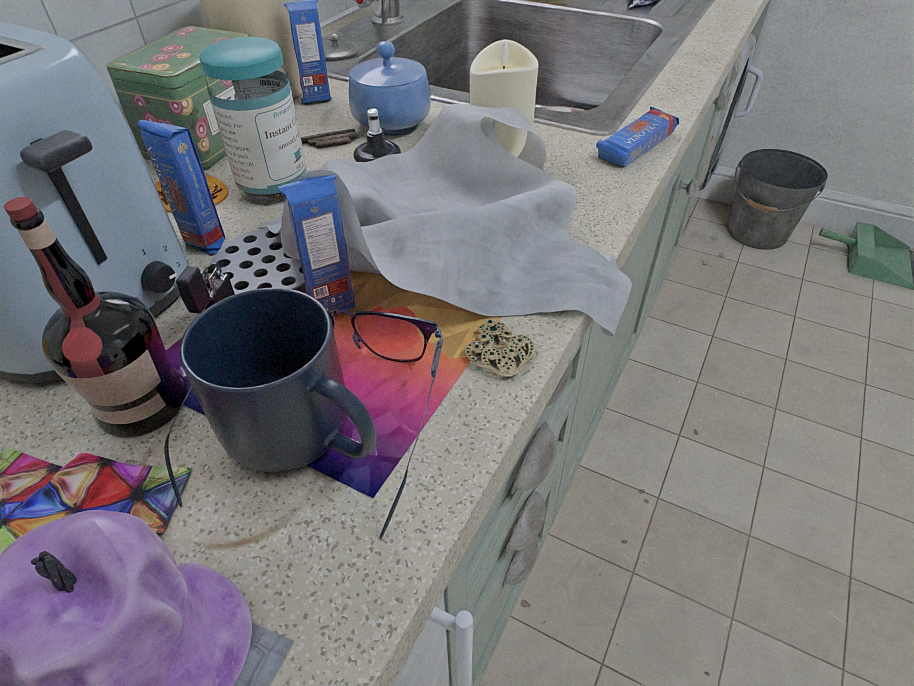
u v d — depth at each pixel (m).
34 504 0.348
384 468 0.383
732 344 1.739
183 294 0.416
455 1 1.064
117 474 0.379
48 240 0.316
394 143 0.658
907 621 1.192
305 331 0.391
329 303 0.468
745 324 1.797
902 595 1.228
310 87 0.752
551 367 0.444
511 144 0.653
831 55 1.837
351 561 0.341
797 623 1.191
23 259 0.376
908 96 1.811
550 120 0.722
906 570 1.264
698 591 1.238
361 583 0.332
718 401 1.591
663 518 1.354
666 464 1.455
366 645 0.309
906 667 1.133
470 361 0.449
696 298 1.883
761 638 1.172
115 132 0.407
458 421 0.410
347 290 0.469
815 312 1.831
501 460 0.389
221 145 0.664
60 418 0.415
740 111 1.942
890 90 1.823
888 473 1.430
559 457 0.948
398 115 0.674
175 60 0.611
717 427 1.531
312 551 0.345
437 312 0.487
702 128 1.329
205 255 0.546
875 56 1.788
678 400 1.594
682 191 1.311
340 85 0.812
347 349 0.458
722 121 1.613
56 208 0.384
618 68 1.046
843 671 1.129
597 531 1.334
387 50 0.660
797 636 1.174
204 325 0.359
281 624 0.317
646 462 1.459
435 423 0.409
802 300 1.870
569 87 1.104
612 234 0.562
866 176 1.999
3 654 0.206
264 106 0.536
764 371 1.664
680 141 0.689
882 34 1.749
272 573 0.336
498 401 0.422
